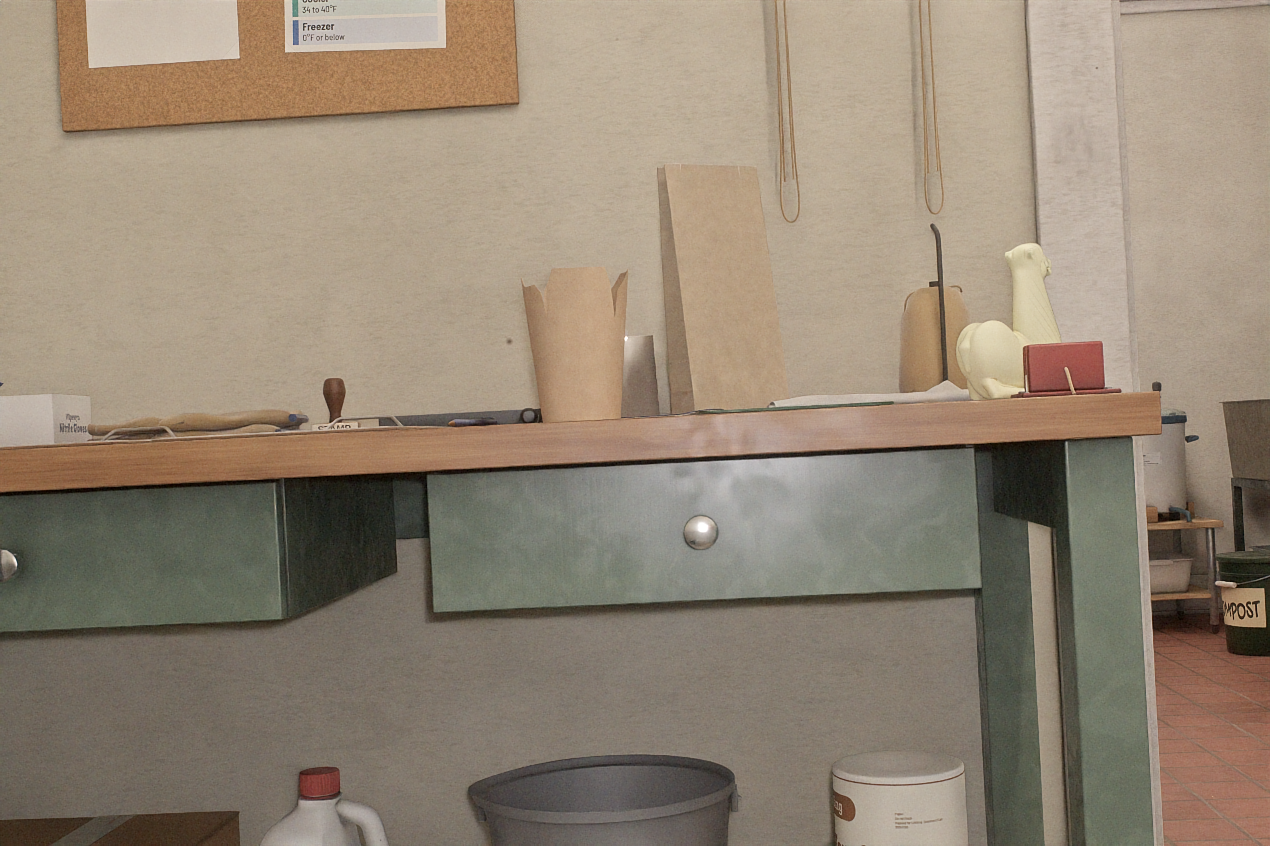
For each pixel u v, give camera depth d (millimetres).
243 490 1421
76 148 2034
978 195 1970
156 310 2027
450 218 2007
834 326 1979
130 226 2030
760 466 1395
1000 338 1492
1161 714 4315
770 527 1395
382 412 2010
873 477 1390
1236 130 6409
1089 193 1943
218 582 1422
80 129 2022
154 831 1799
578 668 1995
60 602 1430
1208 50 6417
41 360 2035
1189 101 6420
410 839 2006
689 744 1987
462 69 1994
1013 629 1857
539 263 2000
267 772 2017
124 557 1427
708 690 1986
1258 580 5218
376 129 2012
